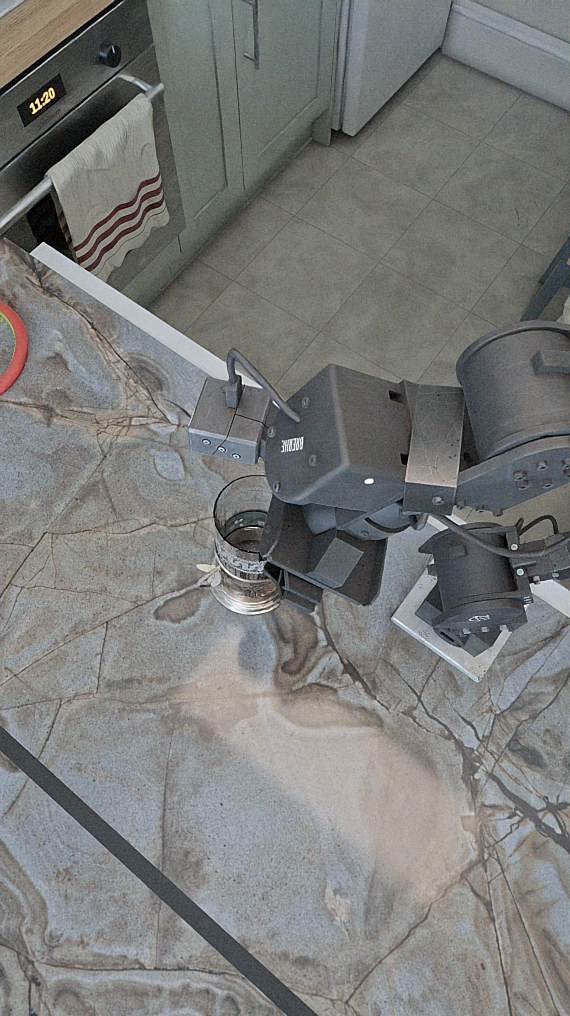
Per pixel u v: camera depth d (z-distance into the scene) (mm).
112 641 777
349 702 753
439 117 2328
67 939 664
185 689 757
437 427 345
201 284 2043
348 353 1951
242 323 1988
